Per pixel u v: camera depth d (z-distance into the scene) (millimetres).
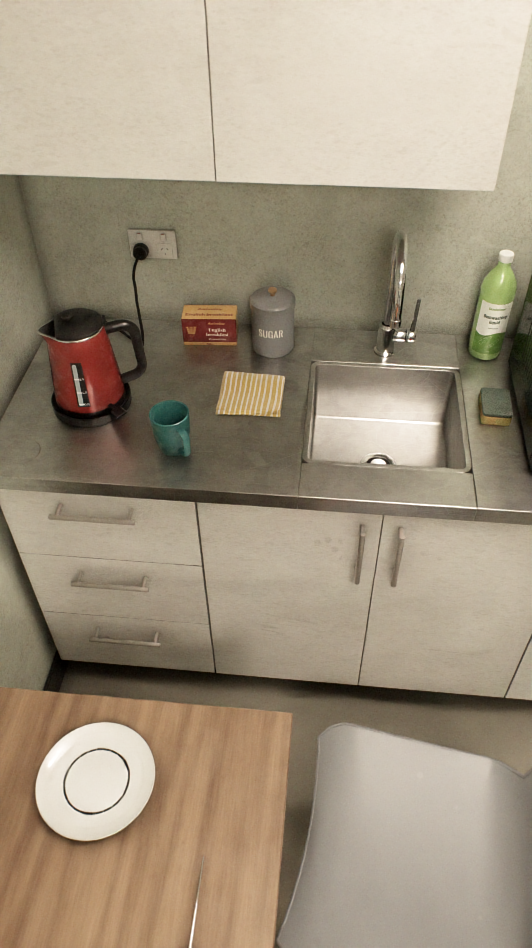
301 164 1320
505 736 2093
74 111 1294
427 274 1800
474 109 1227
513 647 1866
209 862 1184
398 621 1836
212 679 2226
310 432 1740
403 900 1402
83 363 1580
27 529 1723
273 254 1803
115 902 1145
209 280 1872
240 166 1334
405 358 1842
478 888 1417
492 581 1687
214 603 1860
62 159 1358
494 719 2129
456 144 1269
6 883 1165
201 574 1779
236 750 1311
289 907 1401
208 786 1268
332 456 1845
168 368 1823
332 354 1857
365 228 1732
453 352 1857
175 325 1952
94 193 1738
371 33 1164
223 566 1748
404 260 1515
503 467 1572
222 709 1366
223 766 1292
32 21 1200
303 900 1400
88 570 1814
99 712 1364
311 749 2072
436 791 1537
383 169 1312
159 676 2235
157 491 1551
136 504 1621
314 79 1219
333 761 1579
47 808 1228
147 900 1146
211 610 1884
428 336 1906
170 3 1162
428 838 1482
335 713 2146
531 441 1551
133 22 1186
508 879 1416
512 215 1675
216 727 1342
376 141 1279
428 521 1566
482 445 1620
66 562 1800
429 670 1982
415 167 1304
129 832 1217
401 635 1878
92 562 1789
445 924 1373
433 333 1916
